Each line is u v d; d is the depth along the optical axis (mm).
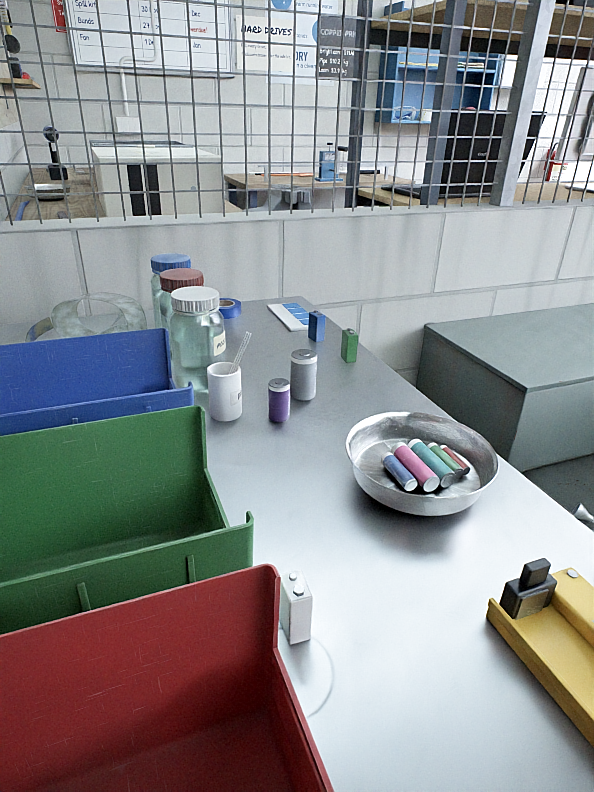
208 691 305
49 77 2578
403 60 3134
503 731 327
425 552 459
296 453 586
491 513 506
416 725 329
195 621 276
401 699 343
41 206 1701
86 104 2682
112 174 1462
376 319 1281
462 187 1509
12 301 968
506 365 1108
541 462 1155
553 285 1442
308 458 578
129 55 2643
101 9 2521
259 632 299
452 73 1171
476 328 1295
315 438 614
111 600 293
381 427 585
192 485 456
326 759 311
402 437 594
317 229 1119
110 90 2692
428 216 1202
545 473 1714
